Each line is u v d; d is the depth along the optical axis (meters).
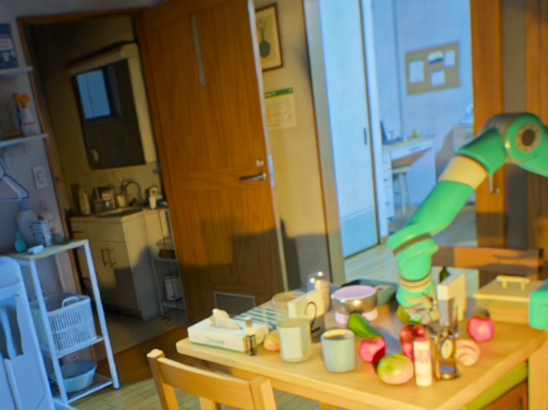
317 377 1.656
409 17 6.660
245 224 3.793
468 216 5.987
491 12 2.698
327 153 3.617
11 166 3.542
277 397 3.191
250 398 1.497
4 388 3.044
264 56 3.672
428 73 6.679
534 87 2.662
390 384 1.542
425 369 1.489
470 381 1.481
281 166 3.843
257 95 3.413
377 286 2.138
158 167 4.734
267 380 1.454
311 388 1.735
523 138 1.159
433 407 1.401
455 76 6.474
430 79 6.683
